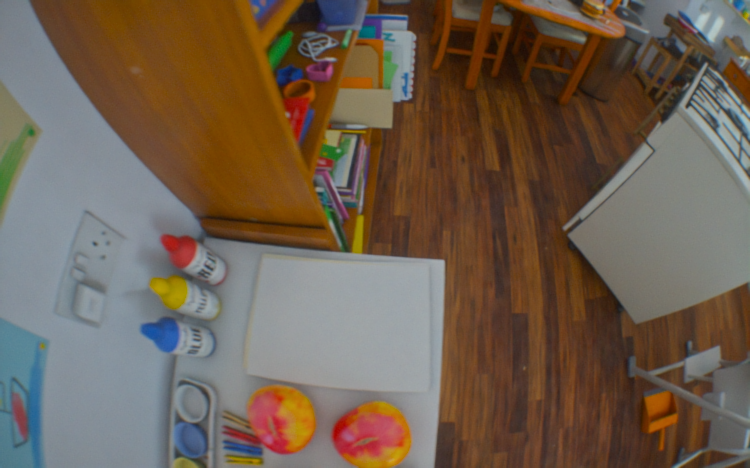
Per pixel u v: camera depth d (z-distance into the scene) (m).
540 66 1.742
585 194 1.448
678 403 0.859
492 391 1.006
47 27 0.114
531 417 0.942
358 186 0.903
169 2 0.151
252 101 0.257
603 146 1.630
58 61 0.159
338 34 0.604
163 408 0.362
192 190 0.423
